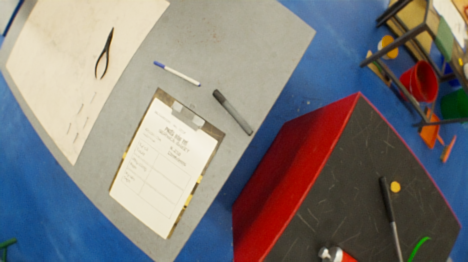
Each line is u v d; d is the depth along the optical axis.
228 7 0.677
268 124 1.468
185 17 0.675
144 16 0.673
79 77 0.666
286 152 0.913
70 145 0.659
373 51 1.489
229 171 0.662
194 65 0.671
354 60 1.485
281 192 0.679
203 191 0.660
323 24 1.492
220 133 0.662
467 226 1.444
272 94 0.669
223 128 0.665
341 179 0.513
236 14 0.676
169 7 0.676
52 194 1.446
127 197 0.654
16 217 1.434
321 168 0.517
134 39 0.670
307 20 1.492
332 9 1.496
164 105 0.662
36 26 0.673
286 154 0.894
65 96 0.664
